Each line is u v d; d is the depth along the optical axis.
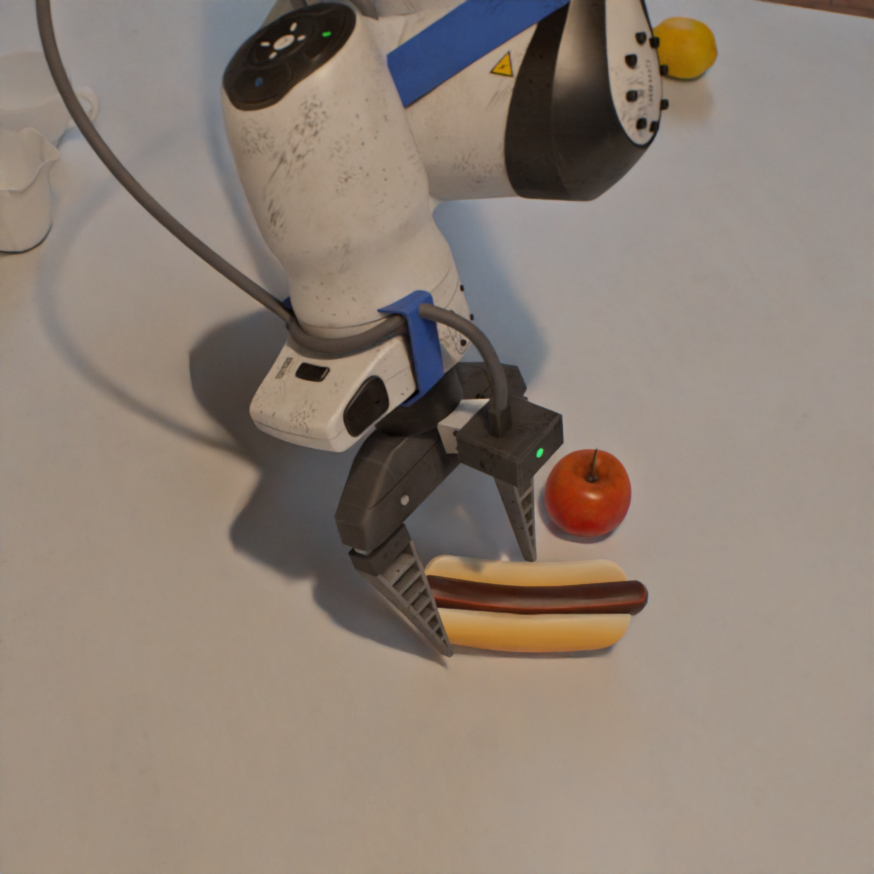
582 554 0.814
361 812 0.711
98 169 1.057
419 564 0.688
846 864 0.688
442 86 0.561
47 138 1.037
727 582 0.799
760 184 1.032
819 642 0.772
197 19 1.188
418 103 0.570
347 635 0.780
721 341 0.926
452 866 0.691
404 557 0.684
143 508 0.842
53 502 0.846
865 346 0.921
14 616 0.792
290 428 0.590
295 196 0.536
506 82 0.541
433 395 0.629
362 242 0.549
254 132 0.524
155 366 0.920
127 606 0.796
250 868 0.692
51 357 0.927
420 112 0.571
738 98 1.101
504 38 0.540
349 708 0.750
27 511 0.842
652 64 0.551
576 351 0.922
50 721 0.748
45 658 0.774
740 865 0.689
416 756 0.731
